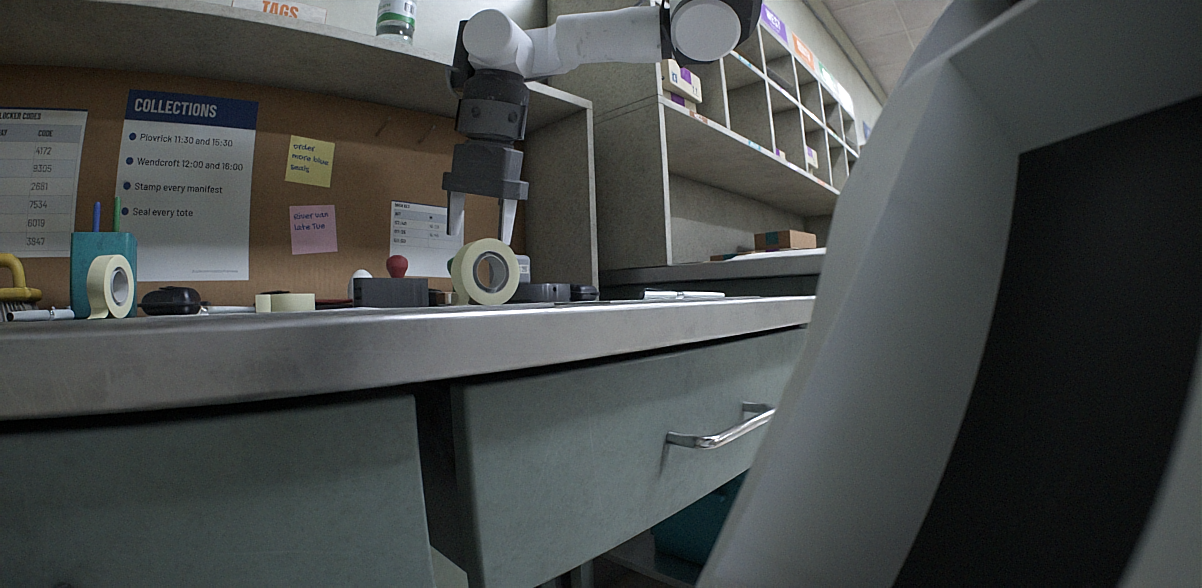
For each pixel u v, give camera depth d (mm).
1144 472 51
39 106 381
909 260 108
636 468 323
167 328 129
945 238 108
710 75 1050
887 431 108
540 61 618
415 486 211
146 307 352
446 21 898
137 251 507
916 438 108
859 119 3329
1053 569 63
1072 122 85
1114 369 65
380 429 201
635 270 900
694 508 948
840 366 107
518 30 548
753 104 1242
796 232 1518
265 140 640
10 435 93
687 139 1065
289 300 449
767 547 107
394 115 798
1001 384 98
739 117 1276
